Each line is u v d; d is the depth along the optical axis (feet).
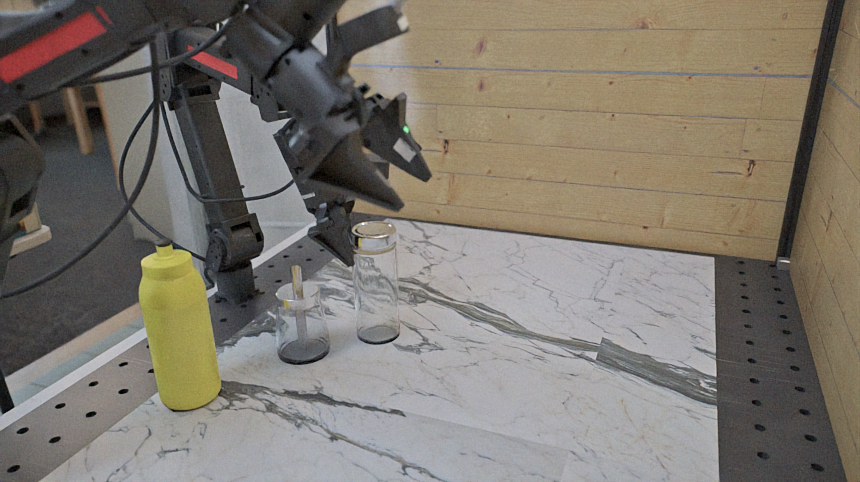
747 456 2.353
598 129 4.029
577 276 3.770
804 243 3.458
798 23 3.460
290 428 2.537
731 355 2.969
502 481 2.248
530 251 4.128
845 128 2.900
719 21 3.587
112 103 10.071
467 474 2.282
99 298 8.881
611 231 4.231
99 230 11.344
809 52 3.488
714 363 2.905
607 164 4.086
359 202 4.870
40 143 17.668
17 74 1.718
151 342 2.547
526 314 3.355
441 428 2.517
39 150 1.995
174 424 2.578
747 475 2.265
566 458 2.349
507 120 4.222
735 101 3.697
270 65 1.745
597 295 3.540
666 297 3.504
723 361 2.925
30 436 2.542
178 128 8.542
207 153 3.281
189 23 1.840
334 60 1.777
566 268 3.876
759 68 3.597
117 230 11.327
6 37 1.682
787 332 3.170
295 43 1.749
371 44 1.654
